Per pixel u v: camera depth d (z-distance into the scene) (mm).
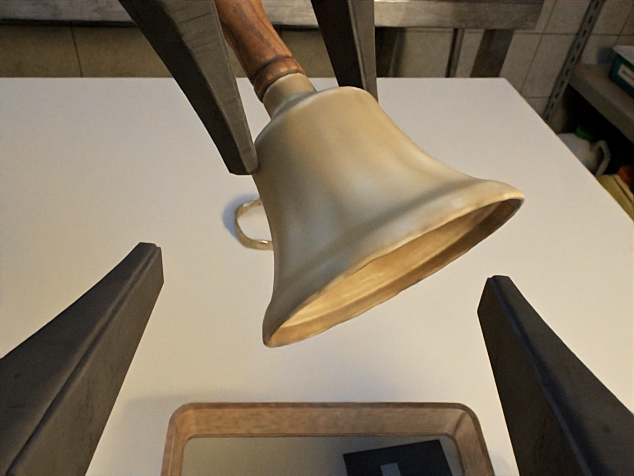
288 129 146
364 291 191
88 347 83
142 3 131
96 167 541
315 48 1431
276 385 383
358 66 171
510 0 801
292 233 140
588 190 595
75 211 492
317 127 144
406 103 698
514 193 132
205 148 583
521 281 482
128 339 97
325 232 130
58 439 72
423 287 465
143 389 370
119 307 93
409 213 119
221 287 443
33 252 451
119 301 94
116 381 93
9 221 475
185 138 593
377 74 1441
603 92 1468
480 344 427
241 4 173
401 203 125
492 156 626
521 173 607
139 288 101
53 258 448
